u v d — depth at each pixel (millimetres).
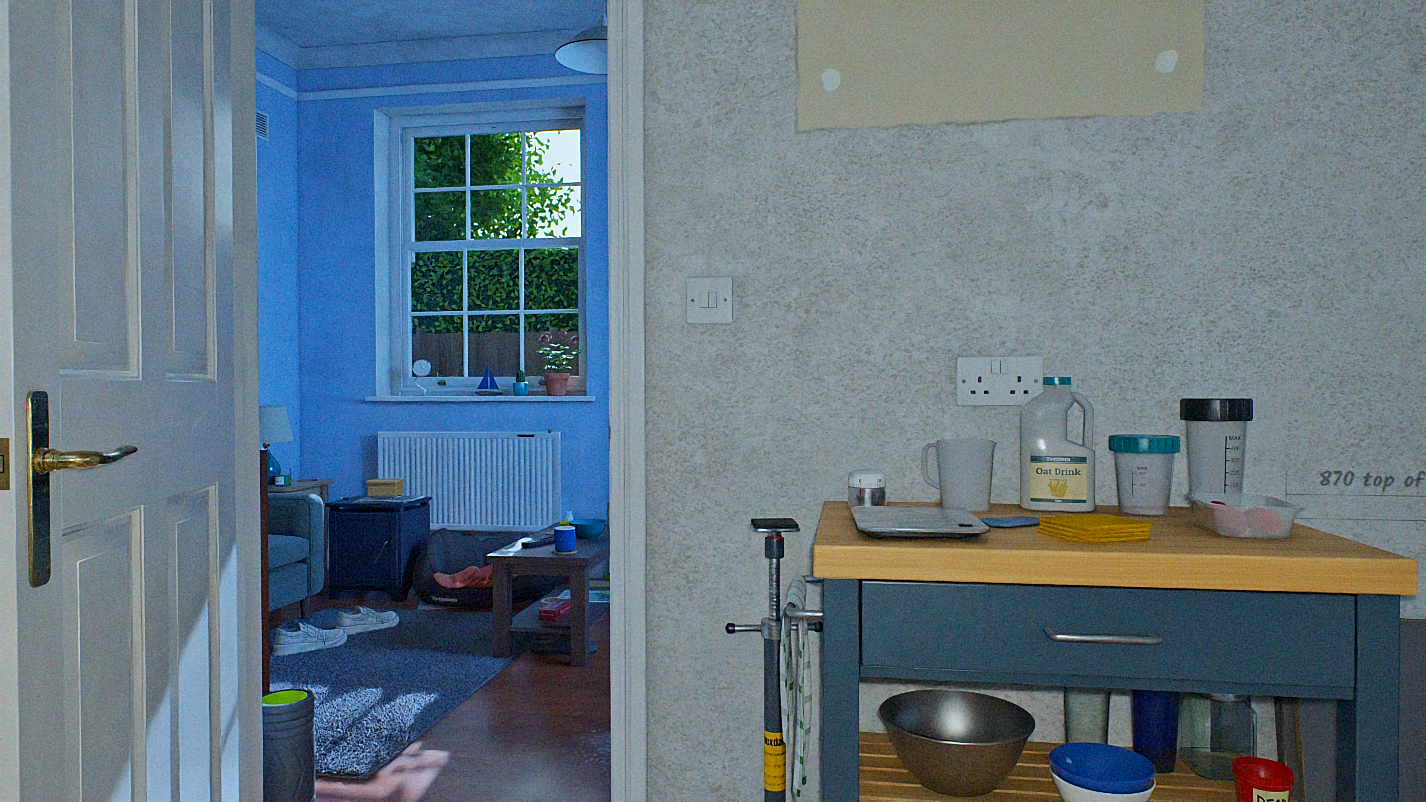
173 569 1532
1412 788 1418
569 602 3849
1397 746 1069
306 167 5490
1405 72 1483
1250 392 1527
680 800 1694
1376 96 1490
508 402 5306
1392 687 1069
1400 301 1489
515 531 5238
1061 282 1573
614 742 1701
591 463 5232
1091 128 1562
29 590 1072
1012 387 1581
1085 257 1566
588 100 5203
